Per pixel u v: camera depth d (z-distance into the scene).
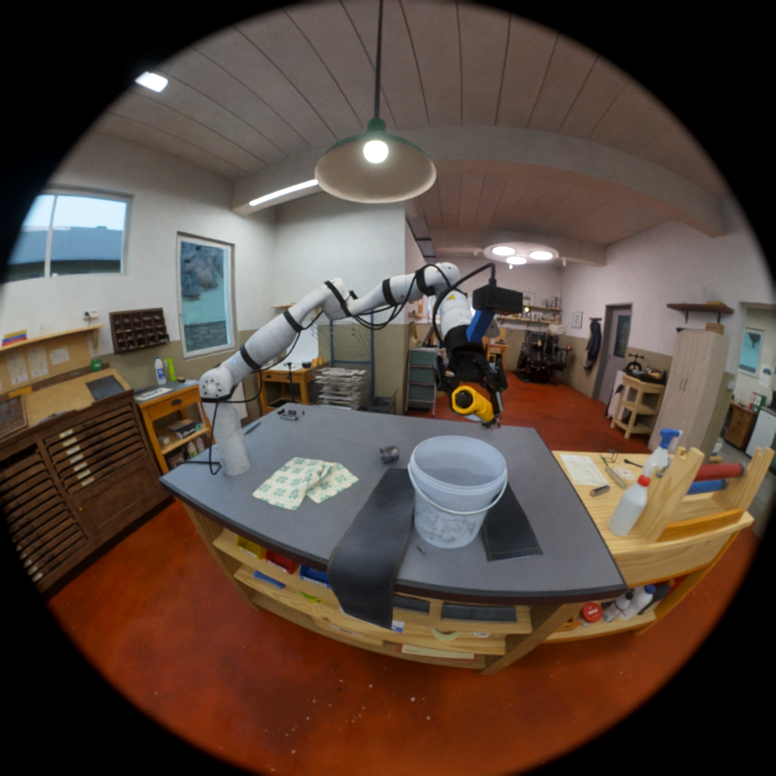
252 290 2.805
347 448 0.832
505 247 3.632
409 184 0.582
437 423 1.039
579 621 0.536
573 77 0.460
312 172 1.778
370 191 0.626
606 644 0.507
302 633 0.773
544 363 5.050
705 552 0.288
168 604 0.699
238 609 0.819
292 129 1.323
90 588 0.506
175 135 0.895
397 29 0.410
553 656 0.564
